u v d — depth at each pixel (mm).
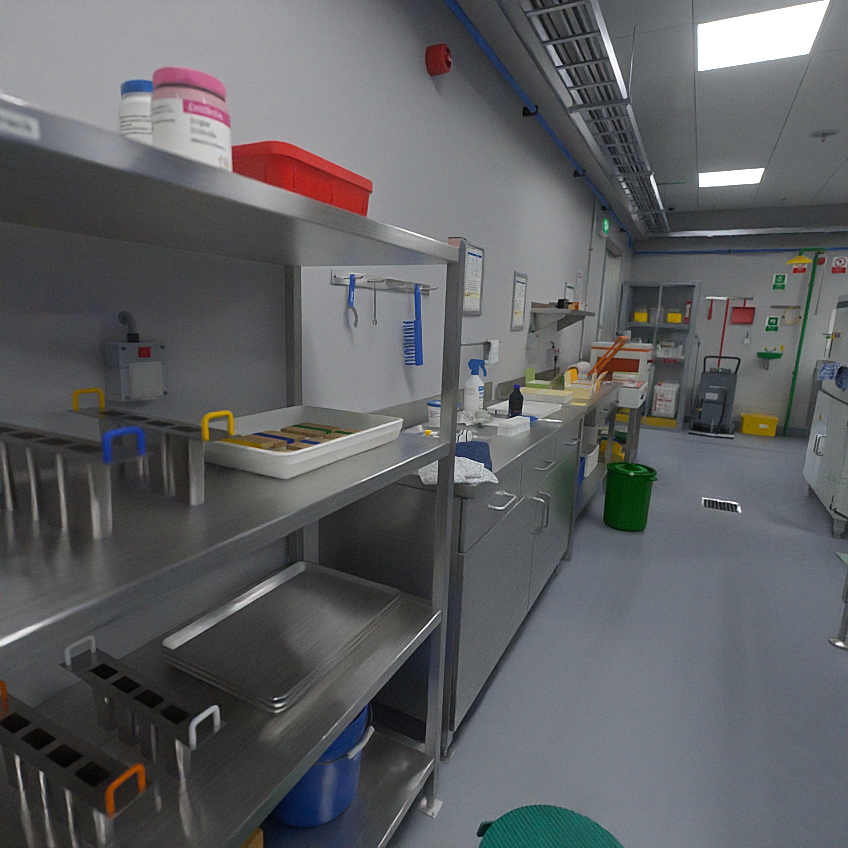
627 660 2134
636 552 3157
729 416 6624
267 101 1278
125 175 497
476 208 2461
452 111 2130
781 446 6231
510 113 2690
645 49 2994
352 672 1075
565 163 3738
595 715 1827
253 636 1139
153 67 1018
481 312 2646
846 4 2518
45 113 423
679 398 7507
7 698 828
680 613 2500
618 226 6110
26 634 459
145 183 526
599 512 3808
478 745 1679
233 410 1304
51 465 655
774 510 3991
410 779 1336
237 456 926
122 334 1030
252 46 1218
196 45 1093
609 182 4496
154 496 800
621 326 6964
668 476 4796
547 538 2374
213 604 1326
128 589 541
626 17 2692
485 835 1034
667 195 6282
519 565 1988
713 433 6856
